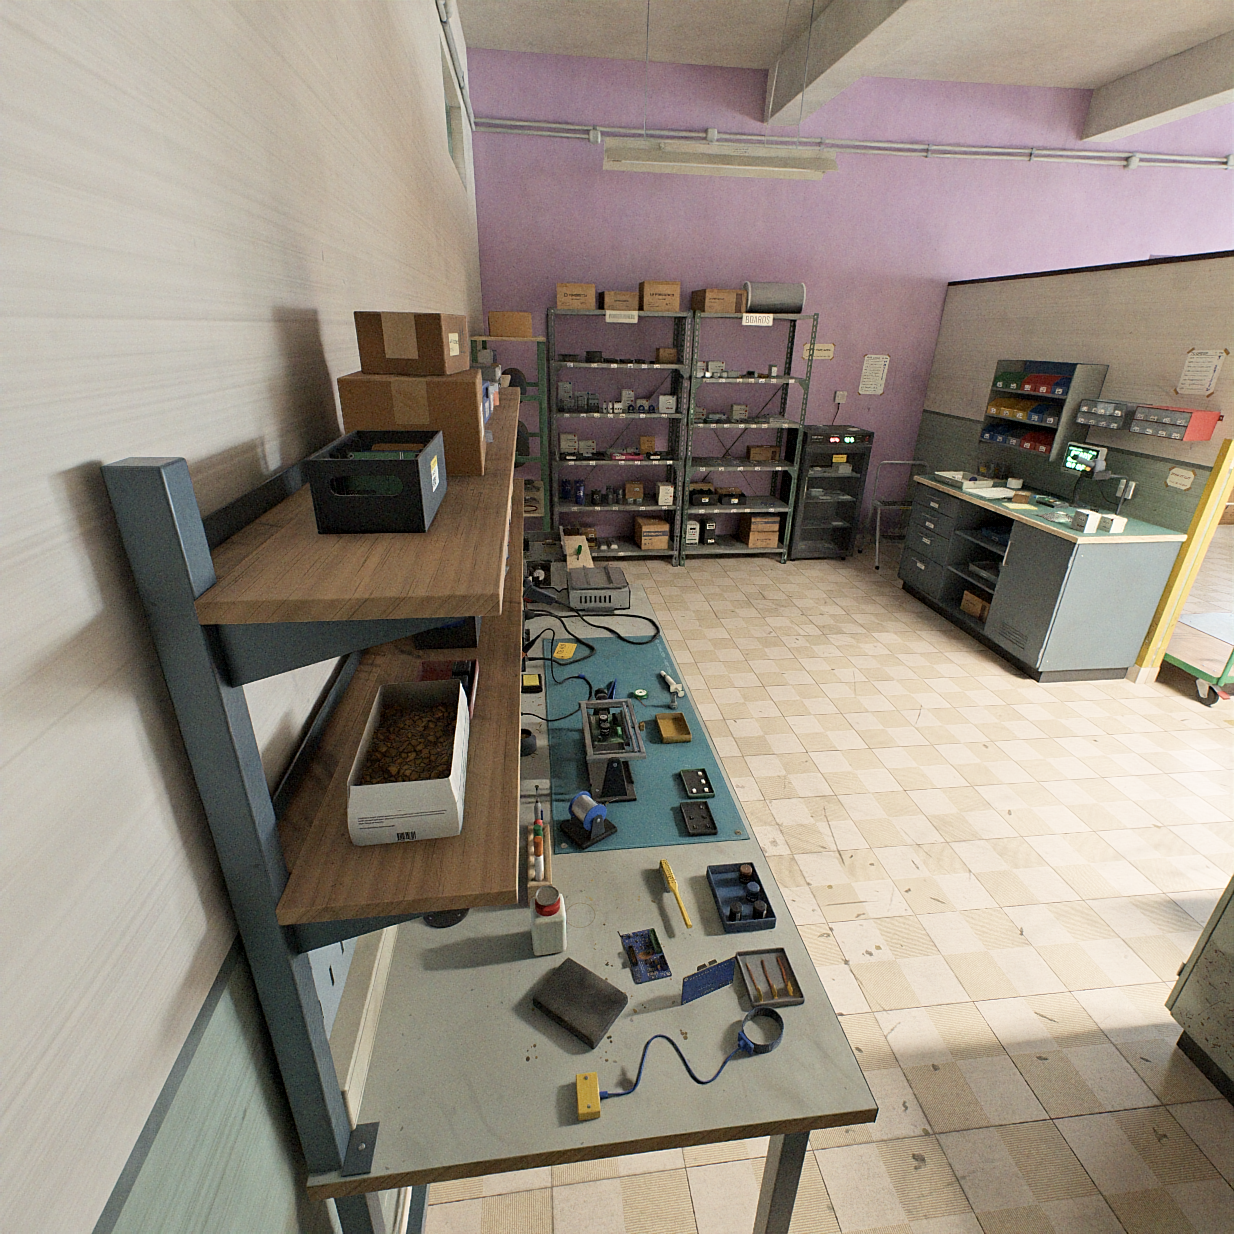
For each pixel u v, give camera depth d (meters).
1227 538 6.382
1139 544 3.339
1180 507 3.389
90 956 0.457
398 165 1.711
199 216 0.648
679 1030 0.982
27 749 0.407
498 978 1.054
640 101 4.428
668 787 1.495
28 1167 0.401
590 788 1.477
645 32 3.935
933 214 4.940
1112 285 3.739
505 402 1.851
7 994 0.388
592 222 4.675
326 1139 0.788
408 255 1.805
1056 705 3.437
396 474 0.648
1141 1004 1.911
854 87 4.553
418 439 0.822
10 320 0.407
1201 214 5.192
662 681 1.946
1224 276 3.153
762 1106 0.890
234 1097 0.657
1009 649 3.776
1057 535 3.398
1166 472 3.456
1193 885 2.330
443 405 0.890
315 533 0.665
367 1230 0.905
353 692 1.003
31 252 0.427
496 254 4.680
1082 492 3.976
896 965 2.004
